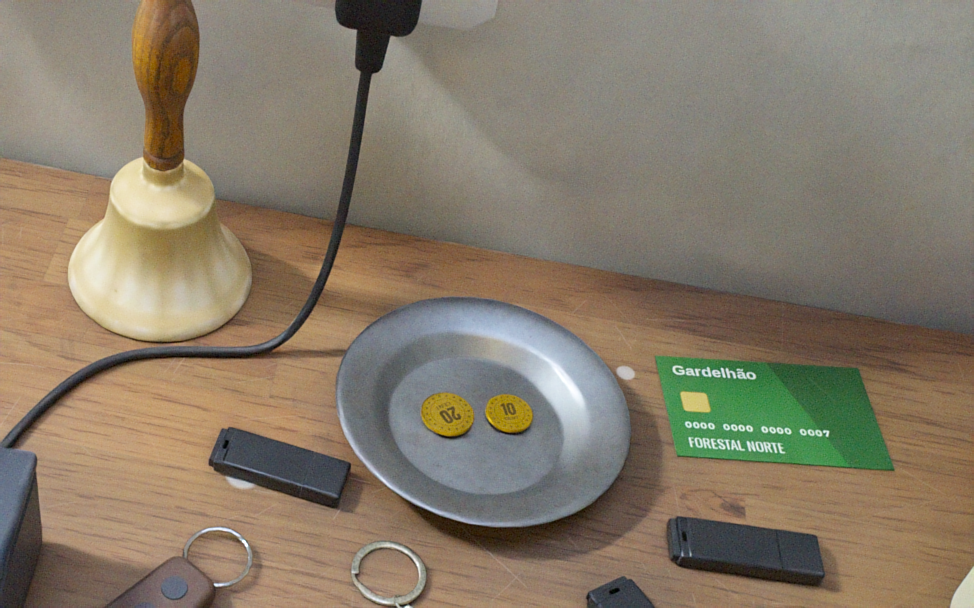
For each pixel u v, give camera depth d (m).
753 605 0.524
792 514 0.552
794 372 0.600
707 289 0.632
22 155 0.672
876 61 0.544
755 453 0.570
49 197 0.644
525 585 0.522
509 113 0.595
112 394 0.569
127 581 0.512
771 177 0.594
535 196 0.626
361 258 0.631
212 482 0.544
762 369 0.600
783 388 0.594
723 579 0.530
